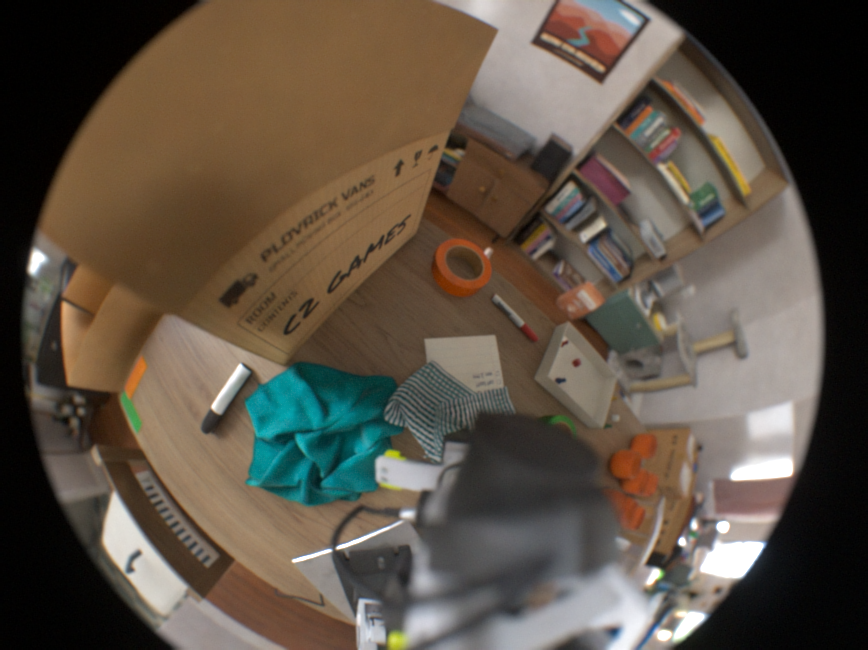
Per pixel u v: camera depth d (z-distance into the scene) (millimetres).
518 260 1512
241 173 79
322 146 112
